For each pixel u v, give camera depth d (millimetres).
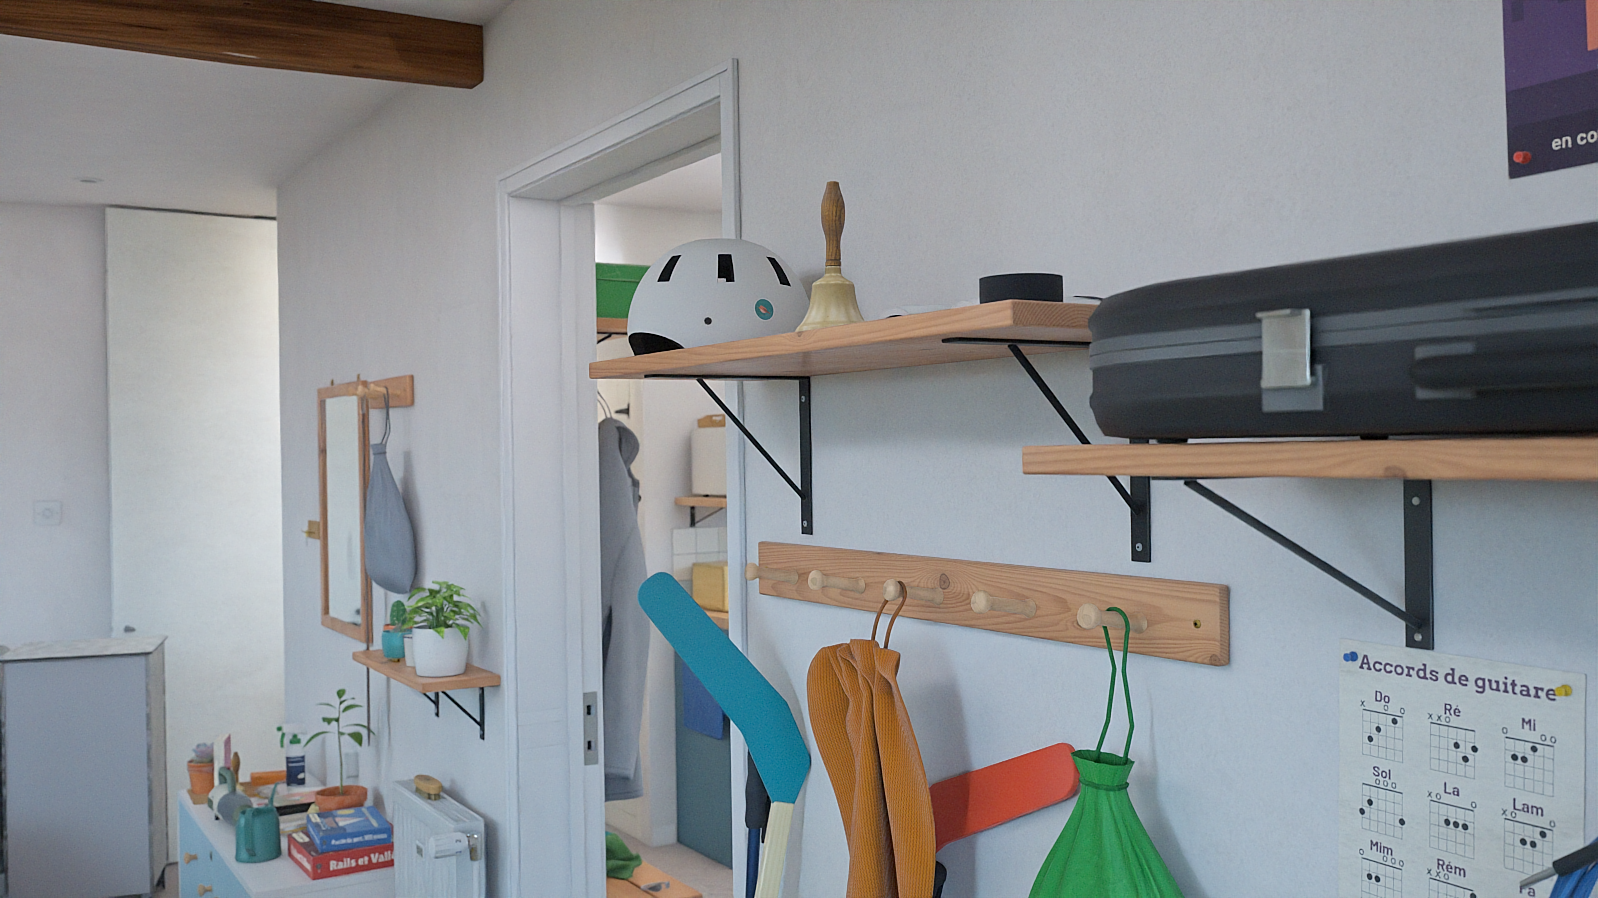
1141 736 1387
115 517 4987
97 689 4440
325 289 4190
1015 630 1519
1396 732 1142
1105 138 1417
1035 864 1523
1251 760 1271
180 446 5123
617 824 5506
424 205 3347
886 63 1736
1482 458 740
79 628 5028
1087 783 1333
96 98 3523
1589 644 1009
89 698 4433
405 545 3363
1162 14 1349
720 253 1738
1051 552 1494
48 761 4395
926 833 1526
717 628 1871
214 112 3690
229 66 3258
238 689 5240
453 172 3160
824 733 1660
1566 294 672
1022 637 1536
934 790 1657
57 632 4990
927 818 1523
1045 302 1156
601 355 5572
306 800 3916
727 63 2054
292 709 4665
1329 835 1201
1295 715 1229
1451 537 1100
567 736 2919
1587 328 675
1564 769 1024
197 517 5157
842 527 1835
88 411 5049
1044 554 1504
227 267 5229
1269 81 1243
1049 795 1472
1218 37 1291
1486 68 1069
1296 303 815
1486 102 1069
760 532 2016
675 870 4949
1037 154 1503
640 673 3164
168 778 5087
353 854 3385
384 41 2868
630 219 5224
